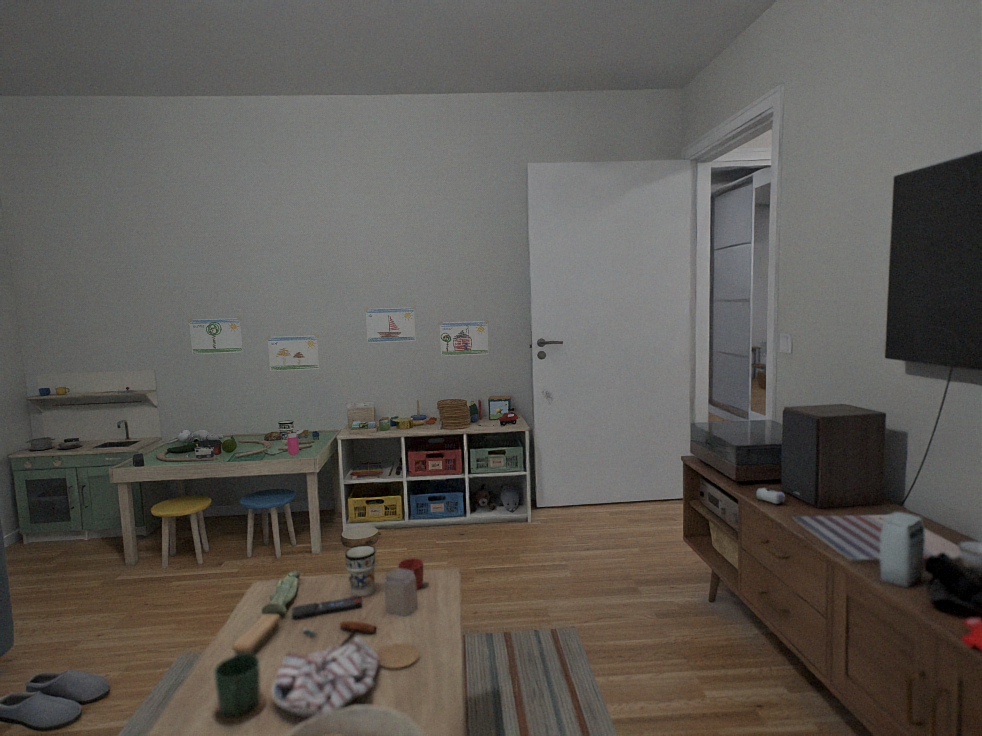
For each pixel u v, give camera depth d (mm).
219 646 1545
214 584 2971
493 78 3513
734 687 2069
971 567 1528
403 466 3543
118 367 3817
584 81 3618
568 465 3834
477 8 2678
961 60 1792
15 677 2296
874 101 2142
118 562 3284
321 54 3108
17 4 2567
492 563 3080
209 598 2831
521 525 3580
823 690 2045
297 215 3771
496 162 3800
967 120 1776
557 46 3106
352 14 2697
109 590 2961
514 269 3881
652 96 3808
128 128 3664
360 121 3729
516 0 2620
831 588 1689
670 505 3836
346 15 2704
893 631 1471
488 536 3432
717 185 7316
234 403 3881
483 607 2646
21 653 2454
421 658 1455
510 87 3670
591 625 2474
